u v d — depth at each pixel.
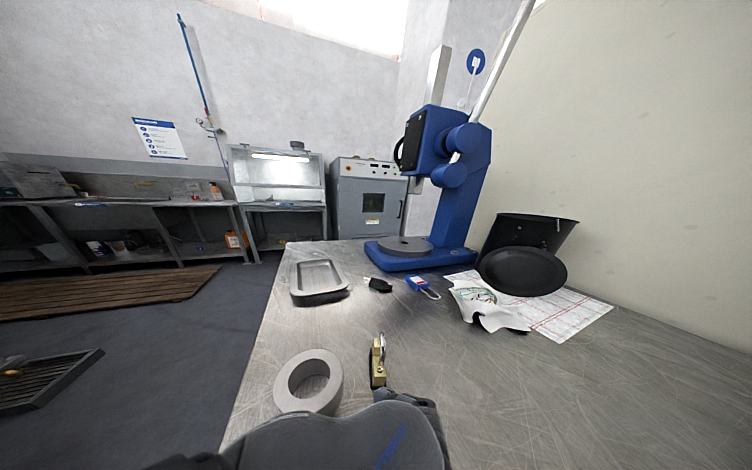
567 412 0.194
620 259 0.397
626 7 0.360
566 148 0.461
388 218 2.127
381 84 2.057
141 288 1.394
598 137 0.409
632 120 0.365
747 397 0.217
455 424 0.180
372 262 0.563
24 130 1.468
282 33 1.641
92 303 1.222
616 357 0.264
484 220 0.695
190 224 2.147
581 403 0.203
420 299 0.383
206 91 1.670
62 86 1.423
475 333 0.297
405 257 0.523
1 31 1.244
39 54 1.328
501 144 0.609
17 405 0.655
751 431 0.185
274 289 0.395
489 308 0.289
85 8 1.296
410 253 0.515
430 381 0.219
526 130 0.538
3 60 1.296
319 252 0.627
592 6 0.399
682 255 0.330
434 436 0.079
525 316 0.342
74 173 1.646
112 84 1.491
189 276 1.600
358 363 0.238
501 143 0.609
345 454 0.063
